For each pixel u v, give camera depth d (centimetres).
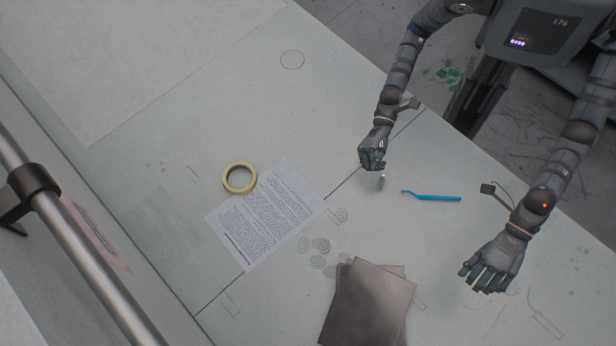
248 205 125.6
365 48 260.1
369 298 109.6
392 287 110.5
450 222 121.6
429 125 134.4
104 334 50.9
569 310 111.3
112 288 44.3
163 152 133.7
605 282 113.8
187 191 128.1
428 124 134.6
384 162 118.5
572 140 104.7
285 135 134.7
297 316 112.8
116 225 119.3
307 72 144.1
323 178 128.4
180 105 140.5
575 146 102.3
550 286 113.8
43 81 145.9
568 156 100.2
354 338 105.9
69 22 156.2
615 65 98.6
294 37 150.3
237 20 154.1
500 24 103.6
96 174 131.4
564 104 239.7
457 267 116.5
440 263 117.1
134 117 139.2
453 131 133.3
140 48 150.4
